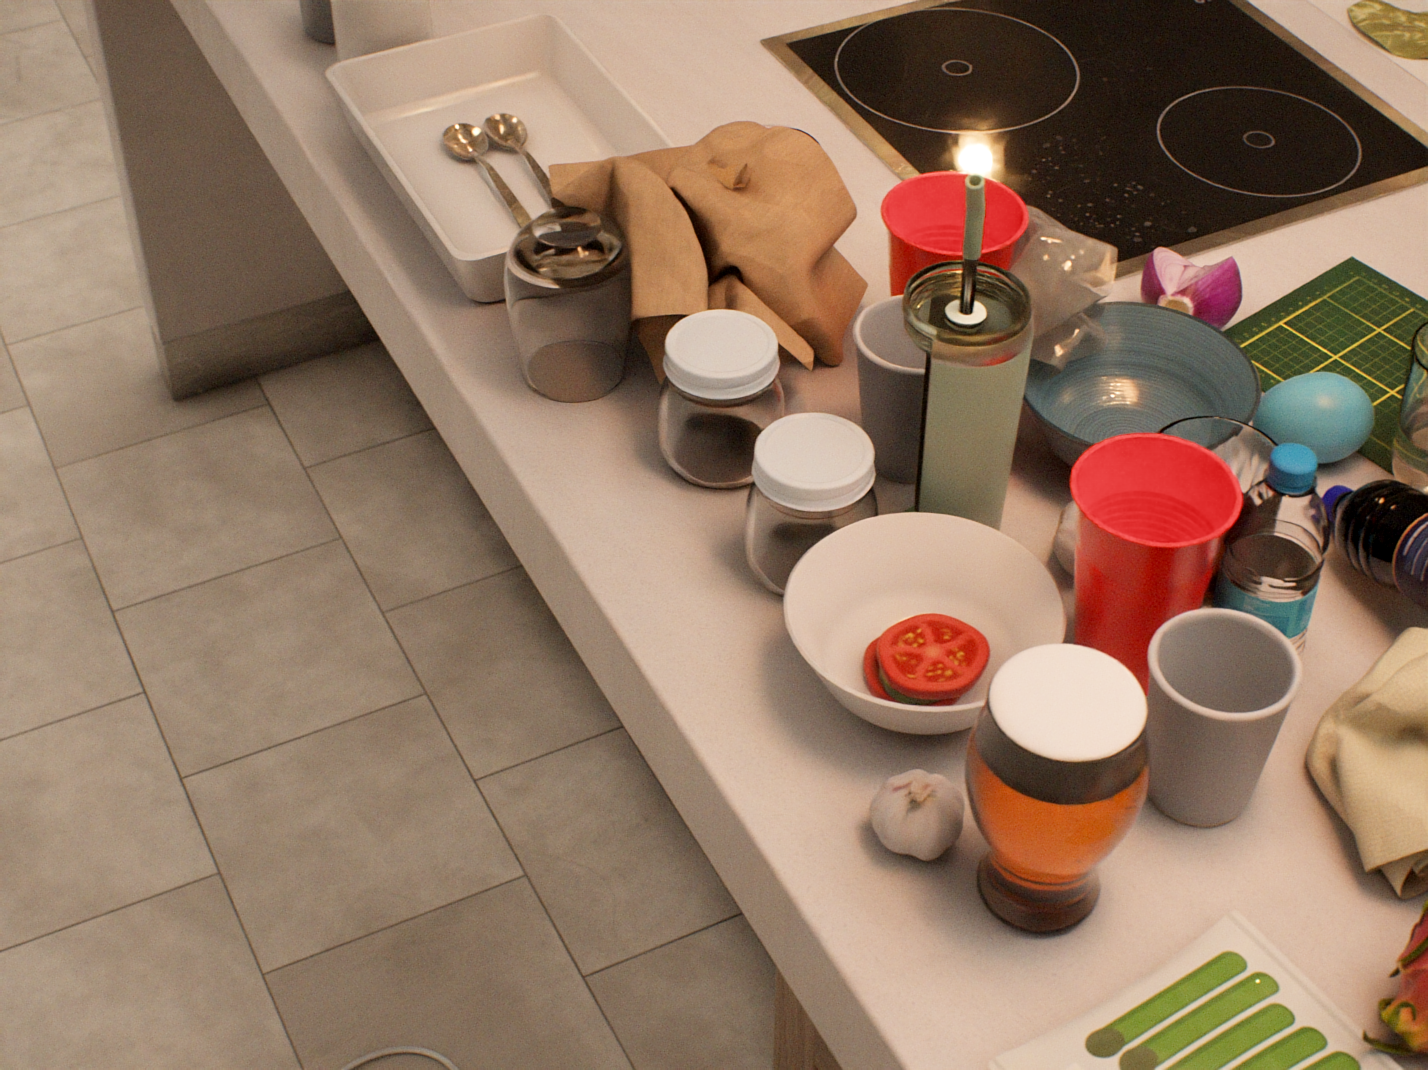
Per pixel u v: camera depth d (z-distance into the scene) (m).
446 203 1.624
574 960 2.237
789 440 1.281
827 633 1.259
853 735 1.231
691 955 2.242
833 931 1.128
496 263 1.500
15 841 2.352
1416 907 1.136
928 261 1.363
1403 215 1.625
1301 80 1.767
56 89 3.544
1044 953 1.117
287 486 2.795
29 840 2.353
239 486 2.795
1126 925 1.130
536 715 2.496
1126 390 1.442
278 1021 2.178
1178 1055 1.044
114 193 3.308
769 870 1.165
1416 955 1.045
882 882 1.152
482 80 1.740
